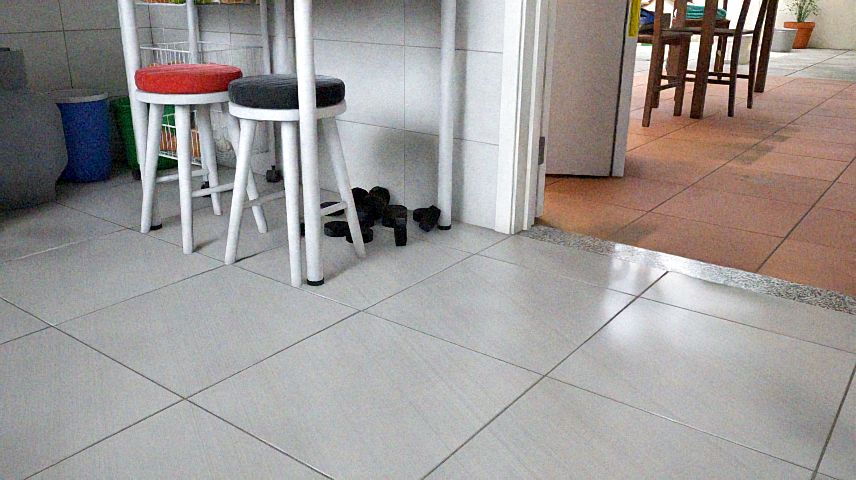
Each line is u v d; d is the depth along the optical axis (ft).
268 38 8.030
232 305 5.257
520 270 5.965
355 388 4.197
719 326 5.018
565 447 3.682
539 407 4.029
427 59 6.889
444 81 6.460
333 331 4.882
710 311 5.251
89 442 3.680
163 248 6.364
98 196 7.882
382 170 7.615
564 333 4.897
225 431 3.782
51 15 8.383
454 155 6.995
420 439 3.733
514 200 6.722
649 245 6.579
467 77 6.671
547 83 6.826
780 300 5.448
